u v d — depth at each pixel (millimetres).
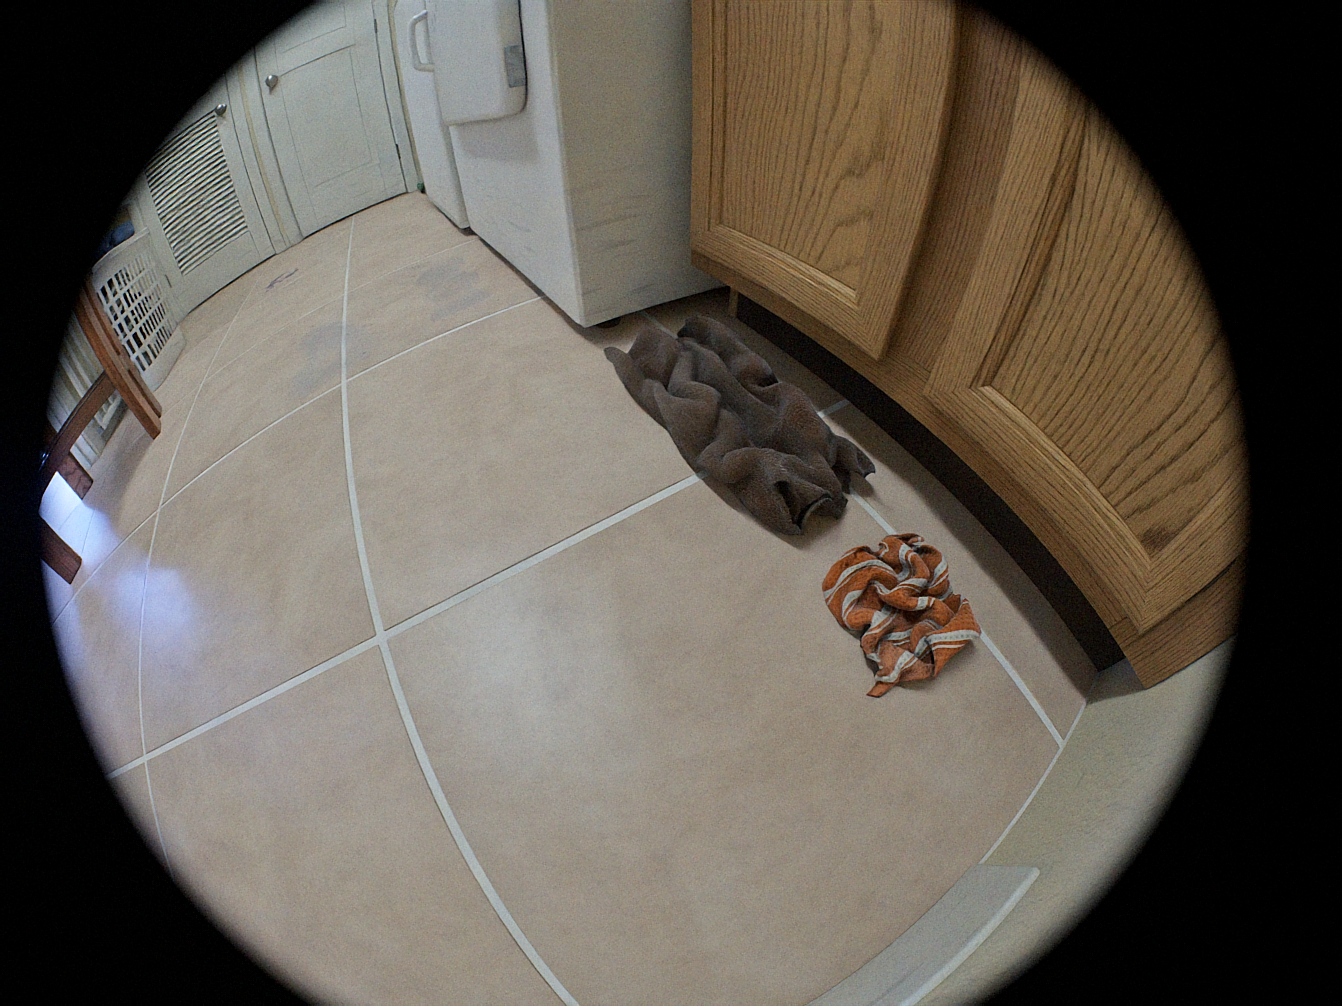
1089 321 159
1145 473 154
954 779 254
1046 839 158
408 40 398
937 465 430
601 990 173
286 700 301
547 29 243
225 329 892
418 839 244
